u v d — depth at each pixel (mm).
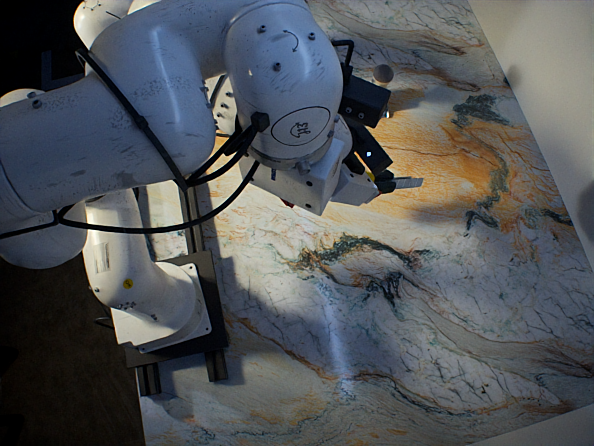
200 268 830
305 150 349
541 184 927
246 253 877
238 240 886
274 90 288
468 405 782
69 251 381
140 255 566
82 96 282
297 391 792
